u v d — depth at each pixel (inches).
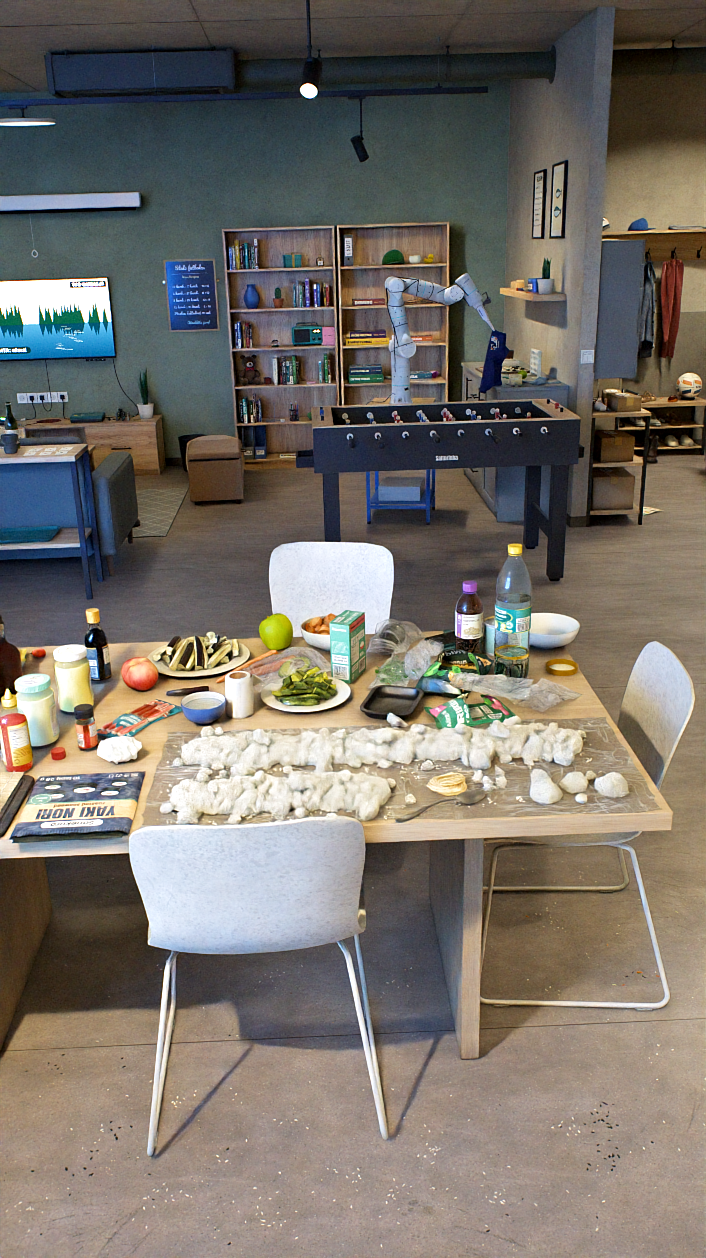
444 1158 84.72
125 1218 80.32
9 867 102.35
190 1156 85.65
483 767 84.18
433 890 113.49
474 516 283.44
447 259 327.90
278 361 350.44
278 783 80.86
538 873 122.52
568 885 120.06
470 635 105.99
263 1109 90.10
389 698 97.94
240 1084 92.88
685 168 333.87
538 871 122.91
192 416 356.91
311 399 355.32
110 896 120.67
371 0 214.93
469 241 339.62
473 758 84.12
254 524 282.24
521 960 107.78
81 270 338.91
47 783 83.58
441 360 350.40
